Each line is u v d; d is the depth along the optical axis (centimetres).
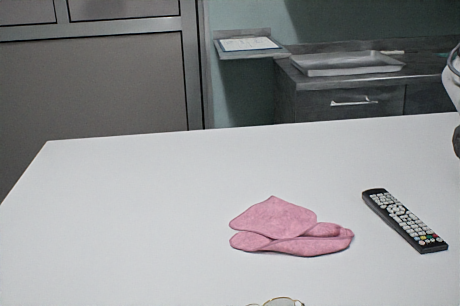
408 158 111.2
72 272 76.1
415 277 70.2
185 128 229.4
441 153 112.9
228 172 109.3
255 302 67.0
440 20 203.3
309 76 170.3
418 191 95.5
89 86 220.1
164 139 132.7
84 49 213.9
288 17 200.2
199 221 89.1
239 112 214.4
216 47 183.2
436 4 200.9
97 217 92.7
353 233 80.3
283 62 197.7
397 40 204.4
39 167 118.4
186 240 83.1
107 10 208.9
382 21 202.5
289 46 203.4
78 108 223.6
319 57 195.7
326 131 131.6
